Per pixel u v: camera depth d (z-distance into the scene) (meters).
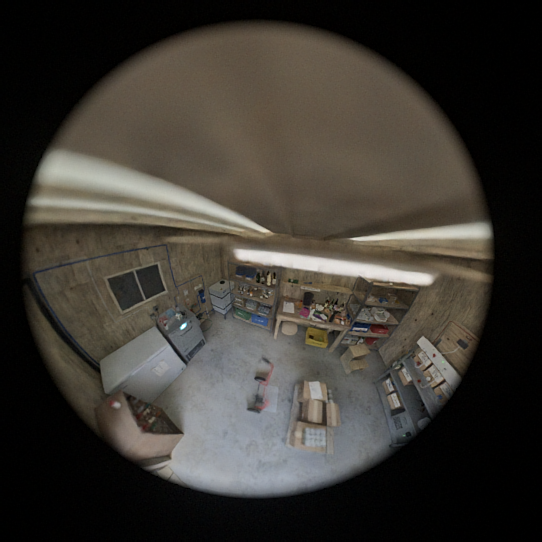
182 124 0.093
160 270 1.330
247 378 1.166
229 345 1.749
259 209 0.638
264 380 1.062
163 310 1.357
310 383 0.818
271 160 0.158
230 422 0.553
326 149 0.140
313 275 1.871
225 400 0.817
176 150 0.149
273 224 1.136
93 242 0.475
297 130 0.115
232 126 0.078
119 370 0.385
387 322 1.036
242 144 0.108
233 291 2.280
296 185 0.312
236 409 0.719
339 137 0.104
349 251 0.381
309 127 0.103
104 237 0.579
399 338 0.821
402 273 0.267
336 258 0.401
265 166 0.157
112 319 0.632
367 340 1.354
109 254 0.638
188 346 1.273
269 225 1.226
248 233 2.397
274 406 0.764
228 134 0.089
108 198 0.188
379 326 1.297
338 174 0.204
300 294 2.071
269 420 0.596
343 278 1.637
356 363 0.993
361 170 0.158
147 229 1.061
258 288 2.464
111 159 0.090
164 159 0.165
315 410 0.515
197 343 1.460
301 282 1.918
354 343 1.410
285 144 0.152
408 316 0.801
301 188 0.326
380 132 0.059
